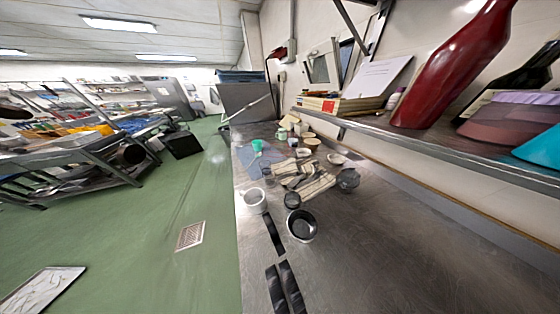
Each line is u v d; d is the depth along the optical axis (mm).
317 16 681
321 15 656
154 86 3617
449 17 315
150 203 1301
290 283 242
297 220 397
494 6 154
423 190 451
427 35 355
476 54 168
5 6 1160
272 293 231
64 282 777
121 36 1878
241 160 762
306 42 820
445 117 330
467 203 377
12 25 1480
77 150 1061
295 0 801
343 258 321
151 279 778
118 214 1196
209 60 3703
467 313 240
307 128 1041
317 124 975
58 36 1807
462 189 379
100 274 807
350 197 492
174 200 1326
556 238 273
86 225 1107
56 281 783
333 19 601
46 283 776
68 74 3331
